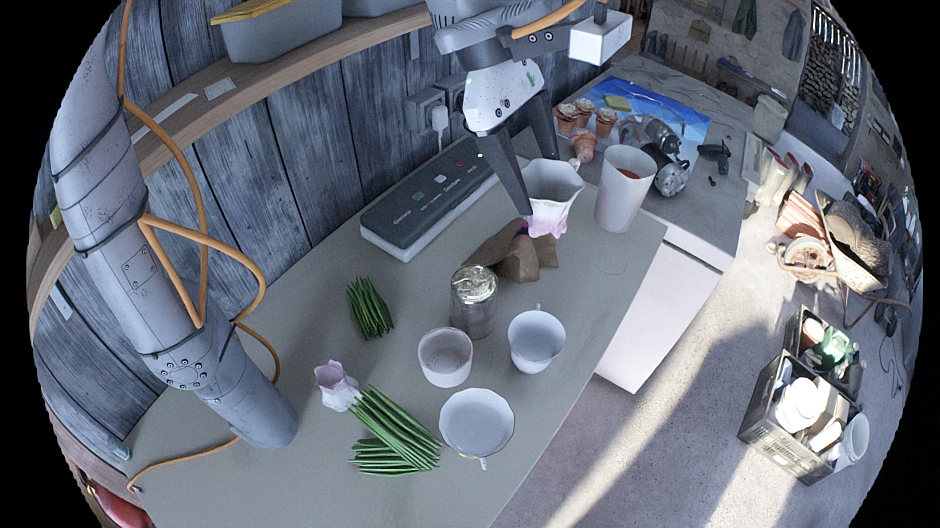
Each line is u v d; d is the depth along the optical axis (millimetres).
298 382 628
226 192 574
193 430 548
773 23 2596
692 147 1203
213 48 415
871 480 930
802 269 1813
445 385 615
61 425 298
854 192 2786
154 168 286
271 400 495
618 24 246
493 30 253
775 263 2057
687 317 1110
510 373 654
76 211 160
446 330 632
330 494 514
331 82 646
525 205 390
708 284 990
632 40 4667
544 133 406
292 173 682
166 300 273
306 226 780
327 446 562
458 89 893
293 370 642
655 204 997
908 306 1116
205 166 514
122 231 205
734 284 1942
